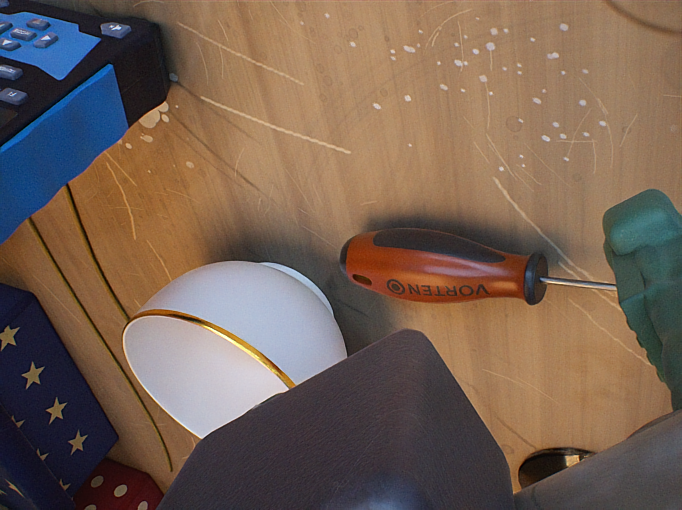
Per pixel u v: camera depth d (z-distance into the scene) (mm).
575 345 289
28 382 494
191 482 78
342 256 288
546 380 311
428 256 265
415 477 56
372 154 273
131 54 267
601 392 300
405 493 54
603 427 314
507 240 270
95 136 263
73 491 552
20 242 447
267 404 88
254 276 309
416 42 234
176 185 339
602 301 268
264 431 79
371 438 61
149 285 409
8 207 236
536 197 252
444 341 324
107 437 574
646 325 144
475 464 72
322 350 303
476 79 233
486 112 239
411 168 269
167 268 389
